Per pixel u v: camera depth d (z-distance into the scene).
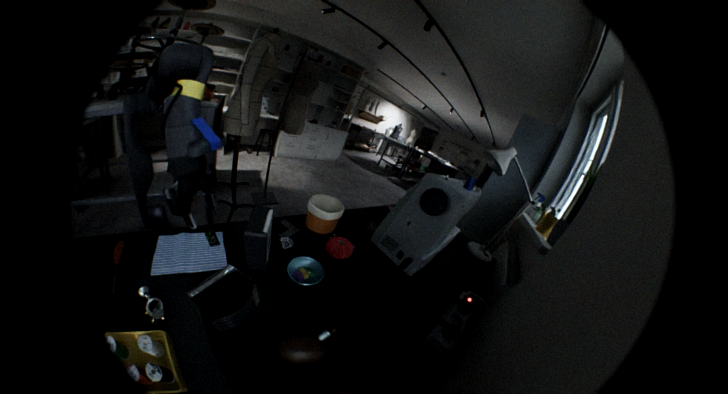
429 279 0.481
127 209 0.566
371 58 2.828
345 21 1.510
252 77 0.675
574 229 0.275
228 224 0.360
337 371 0.188
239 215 1.294
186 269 0.207
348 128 5.536
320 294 0.319
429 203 0.380
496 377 0.147
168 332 0.099
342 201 2.279
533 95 1.432
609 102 0.338
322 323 0.263
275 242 0.389
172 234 0.239
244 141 2.719
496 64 1.328
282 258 0.358
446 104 4.171
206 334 0.143
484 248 0.724
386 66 3.060
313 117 3.356
